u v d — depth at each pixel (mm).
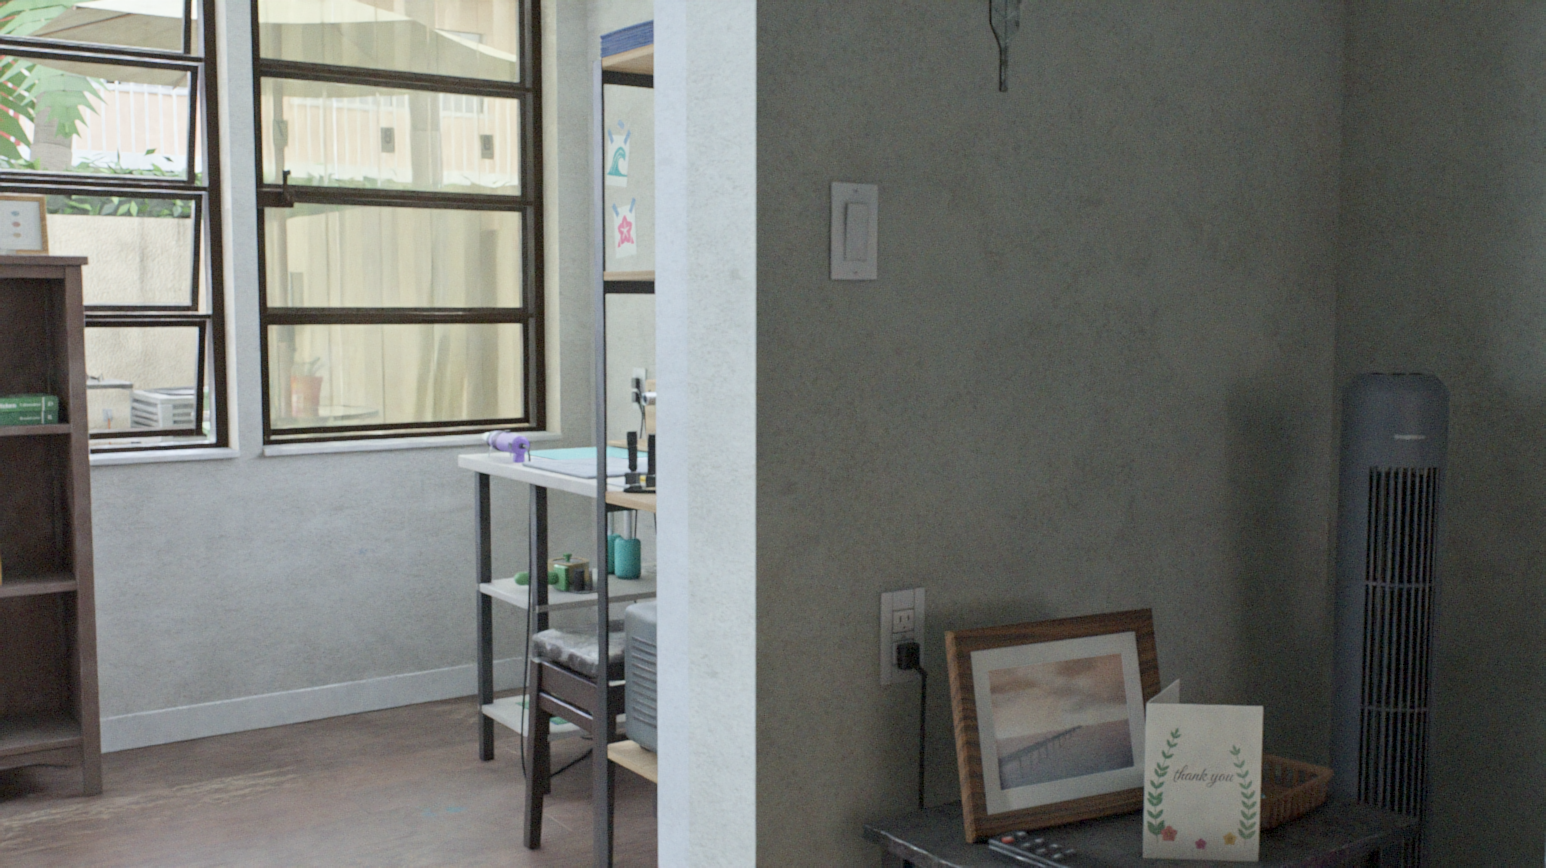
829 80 1725
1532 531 2076
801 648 1762
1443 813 2207
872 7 1754
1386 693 2063
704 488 1798
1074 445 2003
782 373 1717
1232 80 2135
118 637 3675
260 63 3858
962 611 1907
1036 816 1722
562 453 3597
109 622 3661
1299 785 1752
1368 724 2031
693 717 1846
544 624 3330
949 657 1708
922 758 1854
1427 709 1985
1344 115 2287
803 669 1766
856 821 1830
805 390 1738
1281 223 2223
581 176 4313
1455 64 2136
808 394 1741
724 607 1774
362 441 4060
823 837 1802
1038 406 1959
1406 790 2032
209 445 3854
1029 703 1747
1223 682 2223
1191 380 2131
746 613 1735
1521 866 2113
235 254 3770
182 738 3769
